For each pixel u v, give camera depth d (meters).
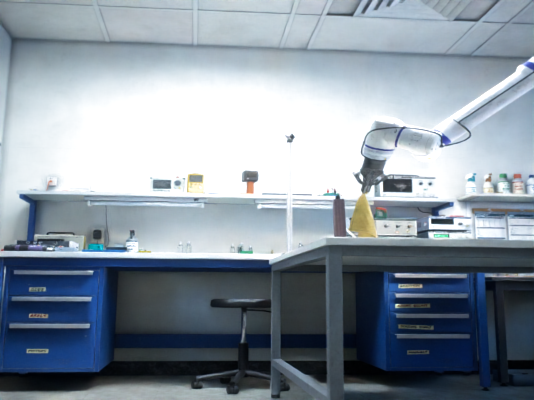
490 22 3.973
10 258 3.313
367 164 2.389
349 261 2.925
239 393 3.236
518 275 3.694
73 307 3.303
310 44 4.334
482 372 3.396
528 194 4.112
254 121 4.310
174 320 4.024
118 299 4.019
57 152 4.160
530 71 2.308
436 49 4.421
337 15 3.913
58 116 4.205
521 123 4.469
